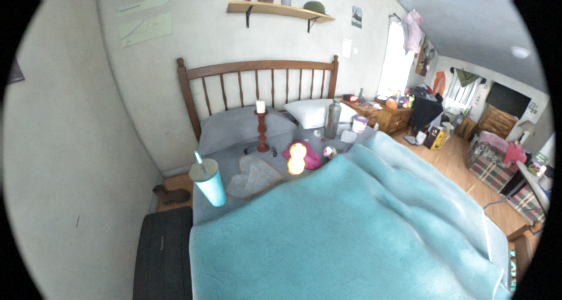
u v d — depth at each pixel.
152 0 0.422
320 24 0.983
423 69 2.049
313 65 1.155
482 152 0.840
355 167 0.545
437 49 1.914
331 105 0.757
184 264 0.487
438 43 1.572
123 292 0.251
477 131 1.580
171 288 0.369
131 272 0.373
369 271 0.263
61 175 0.186
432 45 1.818
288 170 0.636
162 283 0.373
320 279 0.270
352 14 0.986
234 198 0.513
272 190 0.495
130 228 0.534
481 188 0.761
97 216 0.329
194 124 1.028
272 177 0.603
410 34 1.168
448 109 2.465
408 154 0.698
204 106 1.055
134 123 0.825
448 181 0.455
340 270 0.283
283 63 1.050
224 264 0.300
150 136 0.954
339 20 1.000
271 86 1.200
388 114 1.553
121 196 0.554
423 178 0.528
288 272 0.292
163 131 0.994
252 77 1.086
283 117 0.866
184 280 0.420
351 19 1.021
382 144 0.800
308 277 0.278
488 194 0.645
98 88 0.428
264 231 0.399
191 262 0.295
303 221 0.426
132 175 0.723
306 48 1.094
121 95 0.662
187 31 0.672
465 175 1.022
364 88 1.678
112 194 0.482
